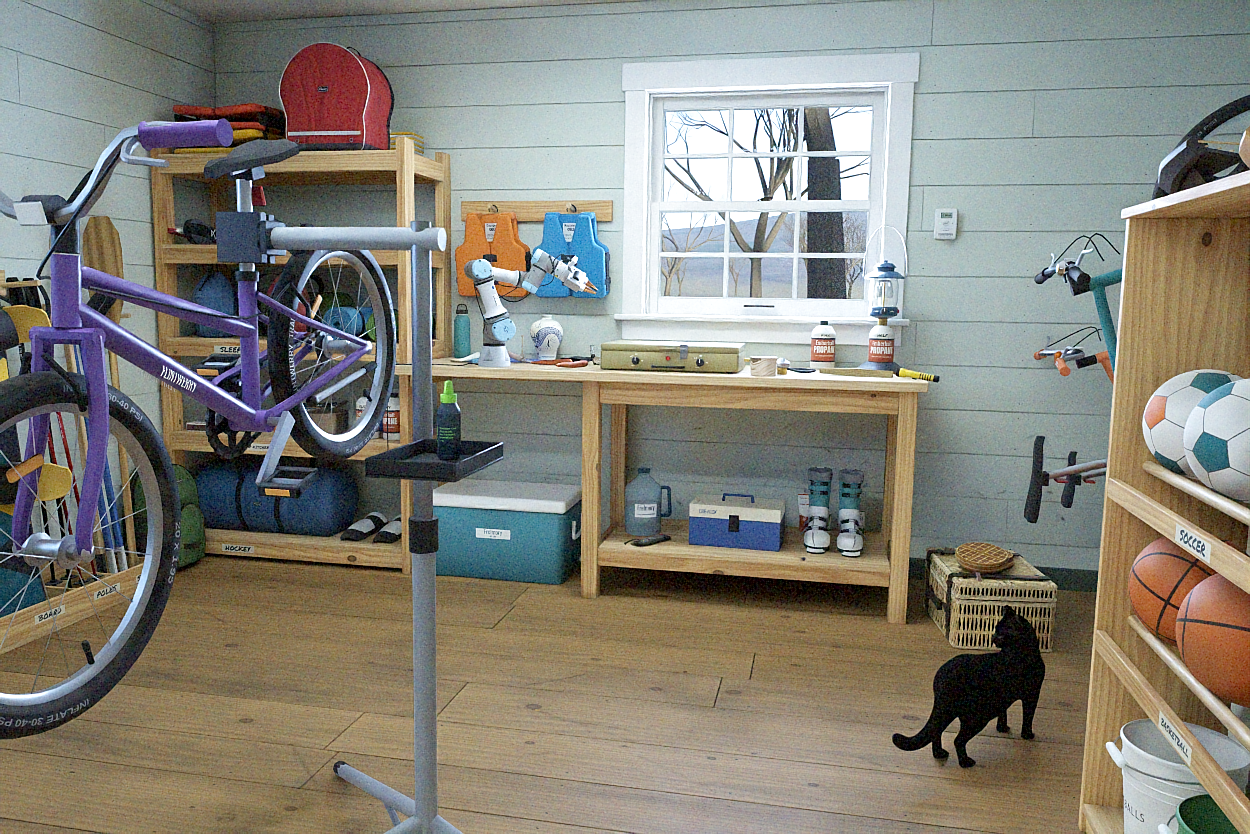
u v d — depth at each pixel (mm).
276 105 4407
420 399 1666
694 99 4090
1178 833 1654
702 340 4105
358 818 2128
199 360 4423
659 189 4167
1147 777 1869
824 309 4042
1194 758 1513
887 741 2541
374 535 4239
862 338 3964
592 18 4057
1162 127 3652
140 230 4009
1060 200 3758
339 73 3827
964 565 3320
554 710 2700
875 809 2199
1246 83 3576
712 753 2458
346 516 4310
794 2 3878
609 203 4114
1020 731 2613
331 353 2066
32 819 2104
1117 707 2072
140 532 3838
